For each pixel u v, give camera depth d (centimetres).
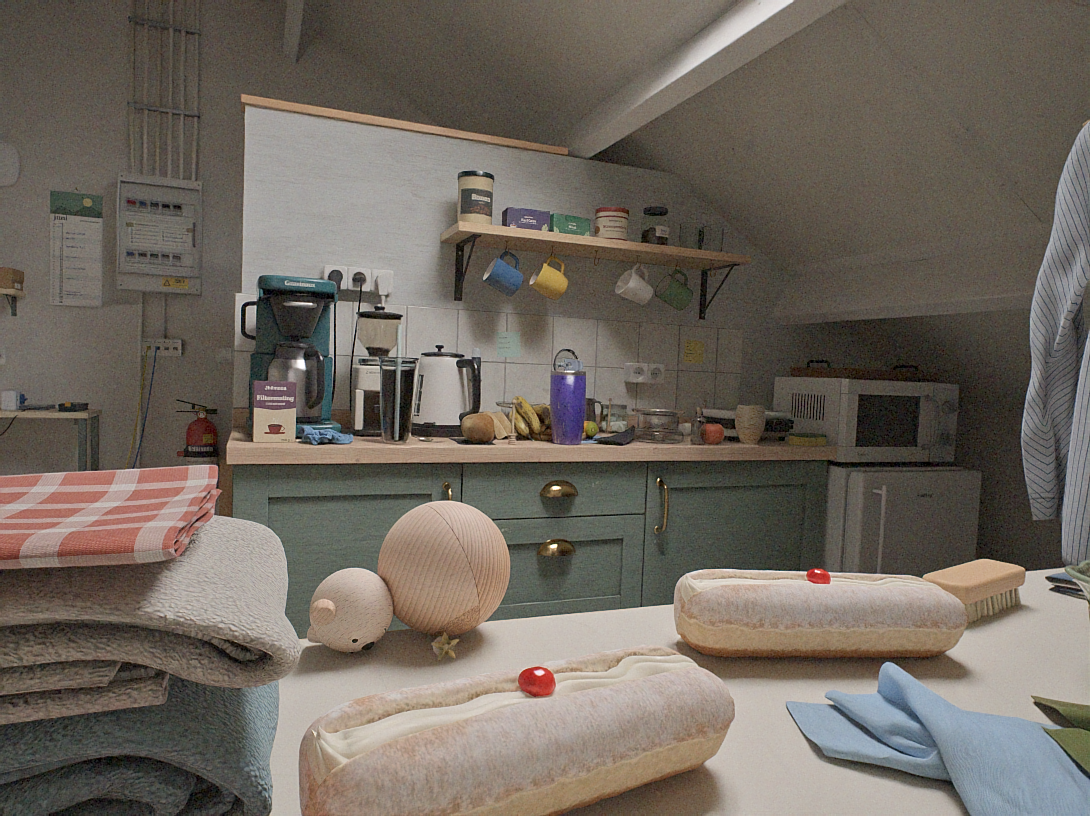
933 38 143.8
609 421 220.9
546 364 225.9
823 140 186.7
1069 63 133.3
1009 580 59.4
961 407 272.1
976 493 219.8
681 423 244.0
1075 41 129.2
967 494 218.4
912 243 204.4
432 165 209.8
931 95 156.0
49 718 25.8
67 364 261.8
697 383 246.3
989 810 29.1
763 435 217.4
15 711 24.3
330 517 161.8
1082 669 47.6
